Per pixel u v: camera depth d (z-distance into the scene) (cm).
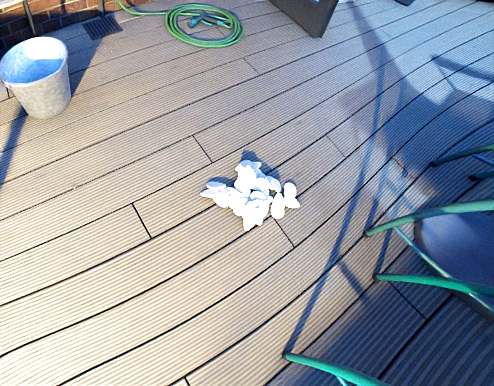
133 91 131.1
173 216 97.5
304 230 93.2
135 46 150.5
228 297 81.1
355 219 94.4
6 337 71.4
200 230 94.5
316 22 153.9
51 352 70.0
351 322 73.7
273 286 82.3
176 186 104.1
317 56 151.2
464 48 166.7
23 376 65.8
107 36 155.7
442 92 138.6
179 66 141.4
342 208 97.5
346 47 159.5
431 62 156.6
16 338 71.5
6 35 146.2
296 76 139.9
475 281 77.8
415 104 131.9
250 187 101.8
